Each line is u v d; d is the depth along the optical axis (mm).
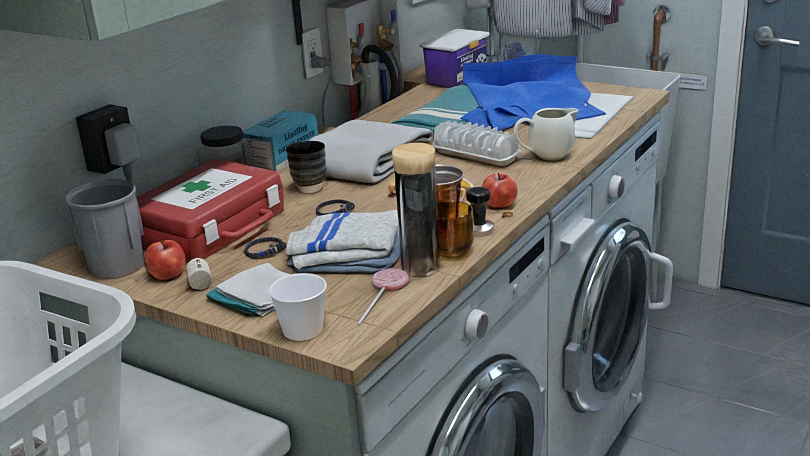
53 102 1745
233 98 2155
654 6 3187
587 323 2181
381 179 2024
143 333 1650
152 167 1984
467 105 2384
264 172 1883
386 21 2578
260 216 1849
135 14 1461
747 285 3415
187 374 1627
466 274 1645
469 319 1699
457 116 2310
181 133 2037
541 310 2019
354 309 1544
